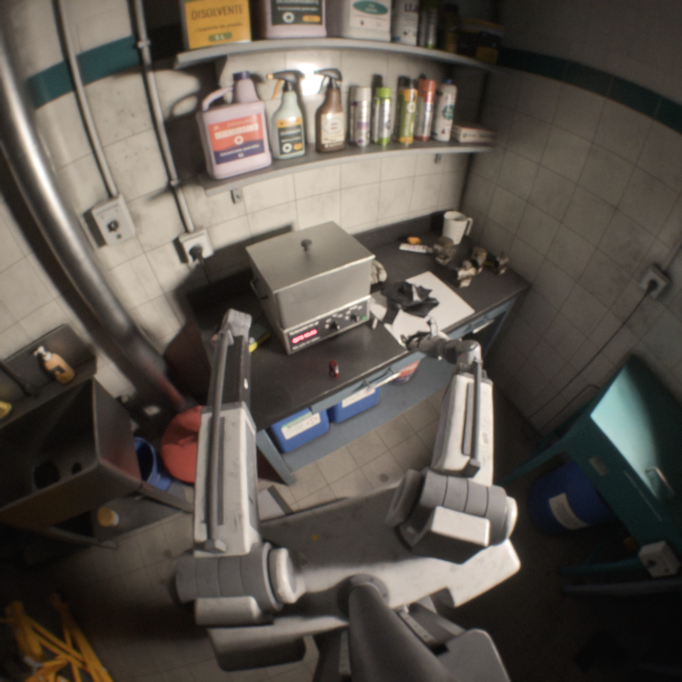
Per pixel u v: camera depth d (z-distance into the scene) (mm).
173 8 393
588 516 974
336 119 769
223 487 393
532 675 785
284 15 450
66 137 478
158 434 1557
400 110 856
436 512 350
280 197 1040
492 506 351
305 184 1054
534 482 1517
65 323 832
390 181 1240
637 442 725
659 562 532
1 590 719
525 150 1069
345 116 917
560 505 1138
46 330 789
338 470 1606
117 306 831
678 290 713
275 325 1003
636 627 698
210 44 446
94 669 620
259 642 345
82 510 792
